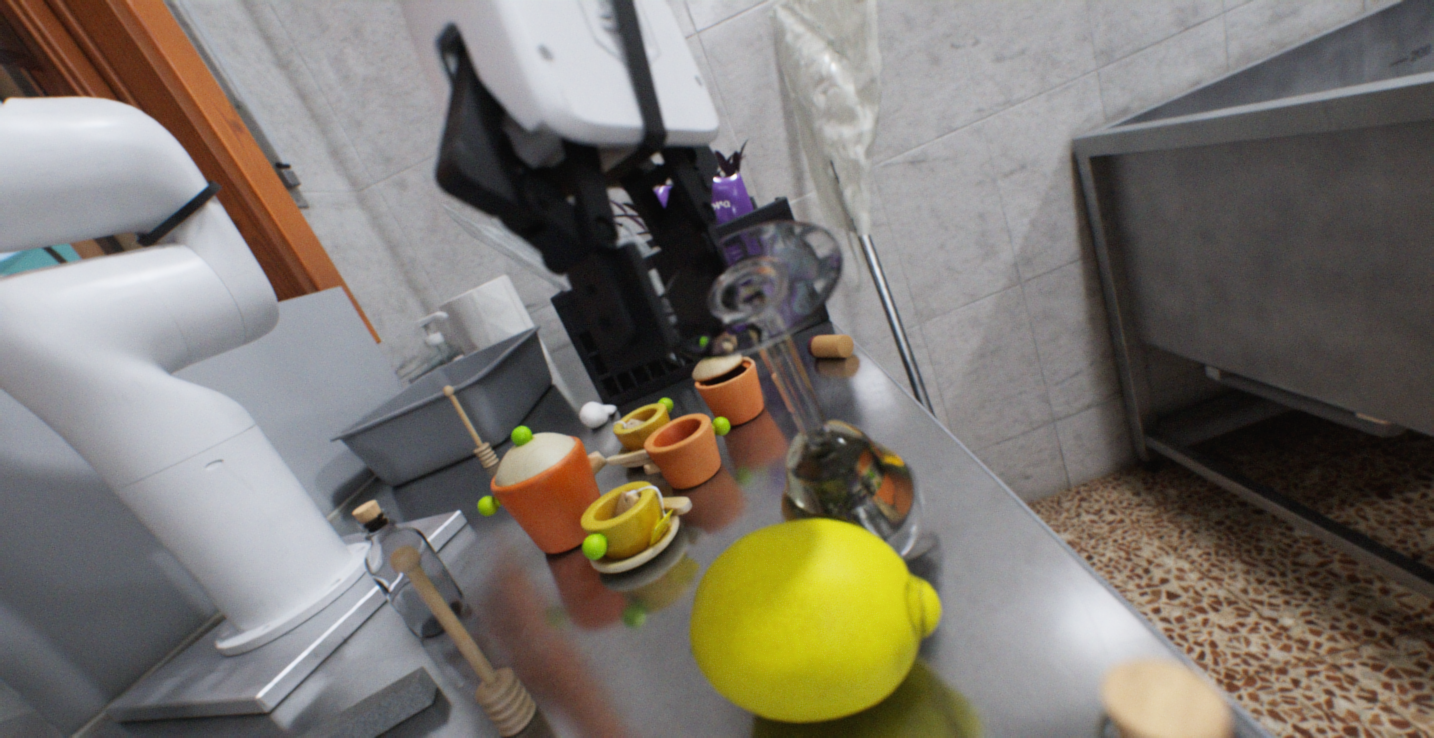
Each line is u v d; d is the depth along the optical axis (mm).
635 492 399
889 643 199
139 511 446
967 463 341
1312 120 787
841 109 1079
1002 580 255
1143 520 1348
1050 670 210
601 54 187
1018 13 1182
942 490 328
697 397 646
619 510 402
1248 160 930
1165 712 91
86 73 838
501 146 208
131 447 429
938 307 1371
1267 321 1011
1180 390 1457
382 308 1176
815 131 1132
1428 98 671
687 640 300
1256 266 989
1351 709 898
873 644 197
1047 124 1250
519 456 420
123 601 552
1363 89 734
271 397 790
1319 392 973
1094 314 1388
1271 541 1183
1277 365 1027
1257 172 924
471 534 547
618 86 190
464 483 702
